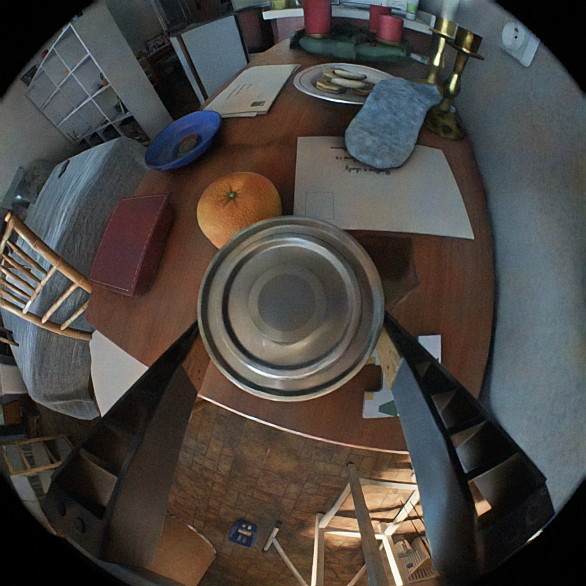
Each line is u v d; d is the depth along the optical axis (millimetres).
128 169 903
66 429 879
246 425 850
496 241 163
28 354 498
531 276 107
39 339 553
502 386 112
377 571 152
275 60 280
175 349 74
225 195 130
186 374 69
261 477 771
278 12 264
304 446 801
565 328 62
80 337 513
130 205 171
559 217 72
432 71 174
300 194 175
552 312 78
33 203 897
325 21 184
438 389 50
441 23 85
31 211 897
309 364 76
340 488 720
